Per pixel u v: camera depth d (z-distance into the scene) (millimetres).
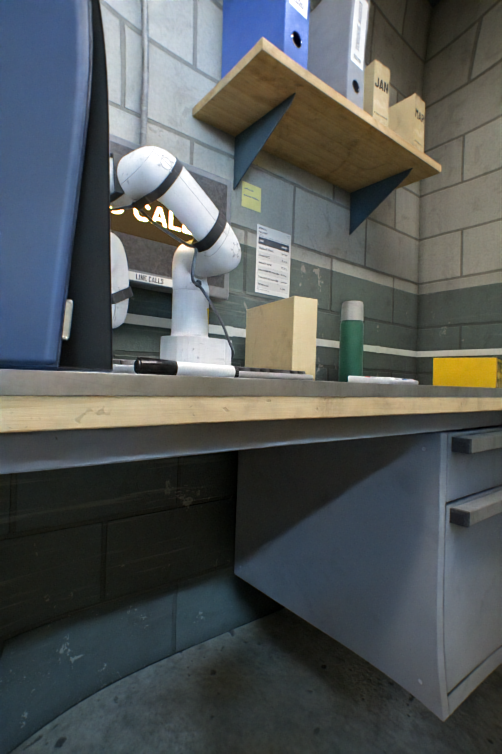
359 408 500
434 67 1880
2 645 880
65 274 302
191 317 866
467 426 764
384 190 1469
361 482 814
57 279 300
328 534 875
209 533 1194
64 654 951
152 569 1084
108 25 1014
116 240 736
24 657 904
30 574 905
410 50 1841
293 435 486
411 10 1824
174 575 1124
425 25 1900
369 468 801
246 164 1195
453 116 1795
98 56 343
